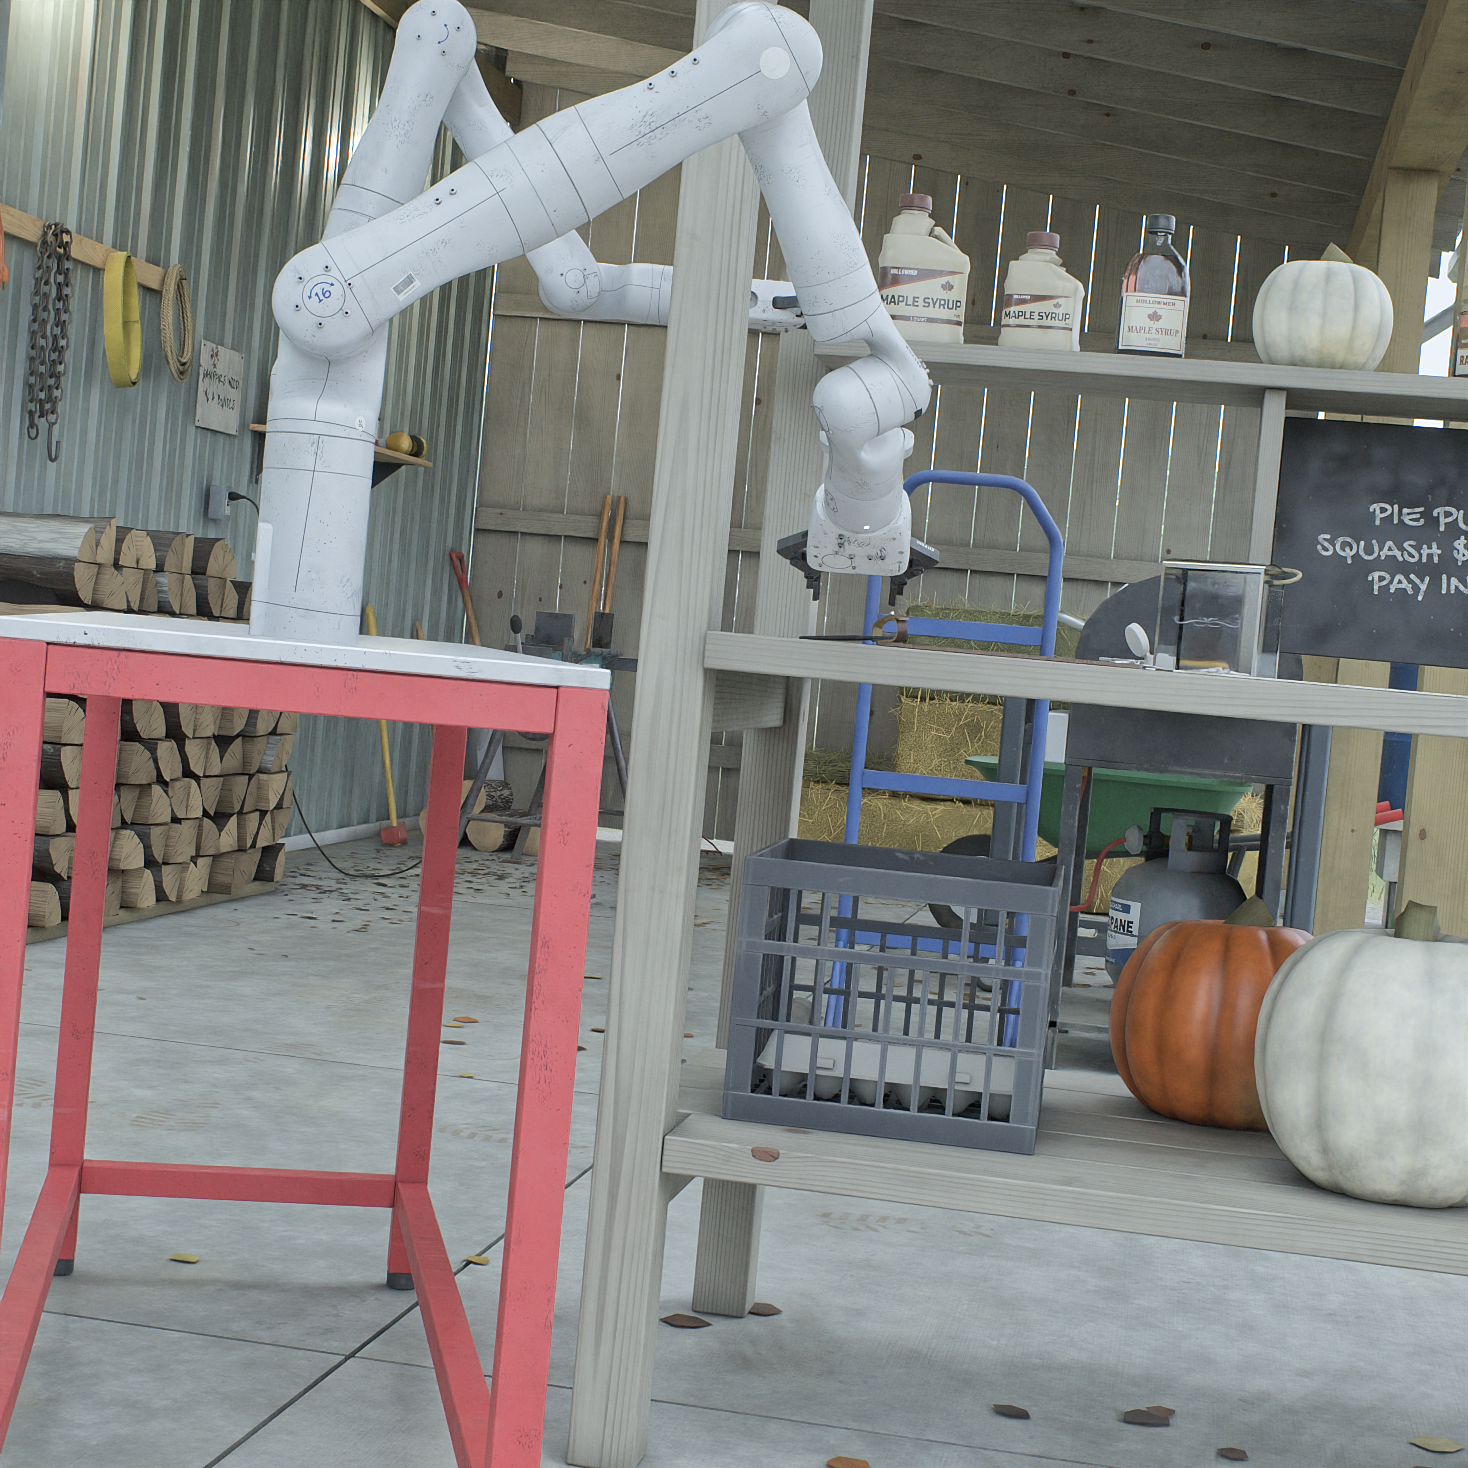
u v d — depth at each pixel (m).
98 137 6.903
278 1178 3.165
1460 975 2.500
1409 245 7.143
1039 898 2.628
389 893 7.778
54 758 5.955
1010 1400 2.958
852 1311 3.297
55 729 5.959
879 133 10.098
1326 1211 2.483
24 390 6.578
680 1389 2.883
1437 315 9.877
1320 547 3.110
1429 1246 2.427
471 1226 3.572
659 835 2.556
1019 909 2.631
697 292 2.541
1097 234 10.213
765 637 2.516
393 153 2.879
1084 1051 5.792
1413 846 4.420
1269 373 2.910
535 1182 1.981
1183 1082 2.859
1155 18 7.667
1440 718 2.399
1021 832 7.057
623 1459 2.572
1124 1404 2.984
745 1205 3.208
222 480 7.990
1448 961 2.511
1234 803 7.538
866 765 9.778
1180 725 5.406
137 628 1.906
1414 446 3.089
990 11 7.585
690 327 2.543
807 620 3.184
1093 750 5.440
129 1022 5.012
